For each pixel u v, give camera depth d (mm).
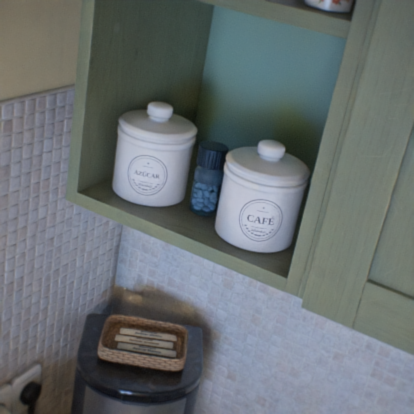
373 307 765
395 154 705
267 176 833
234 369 1322
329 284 782
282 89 1093
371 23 699
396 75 682
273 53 1083
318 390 1247
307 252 806
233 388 1336
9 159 1002
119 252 1376
